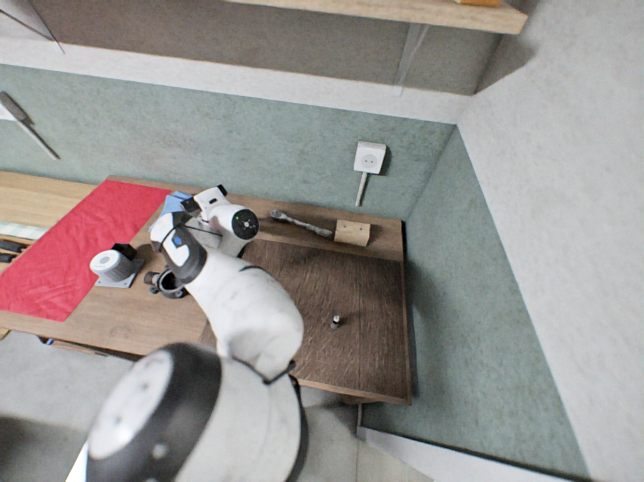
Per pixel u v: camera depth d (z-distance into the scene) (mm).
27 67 716
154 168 971
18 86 771
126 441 148
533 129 376
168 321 668
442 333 552
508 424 334
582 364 254
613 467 216
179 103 731
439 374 536
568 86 325
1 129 932
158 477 149
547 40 376
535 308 321
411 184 835
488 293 418
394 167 792
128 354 1183
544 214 331
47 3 580
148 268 763
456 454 413
